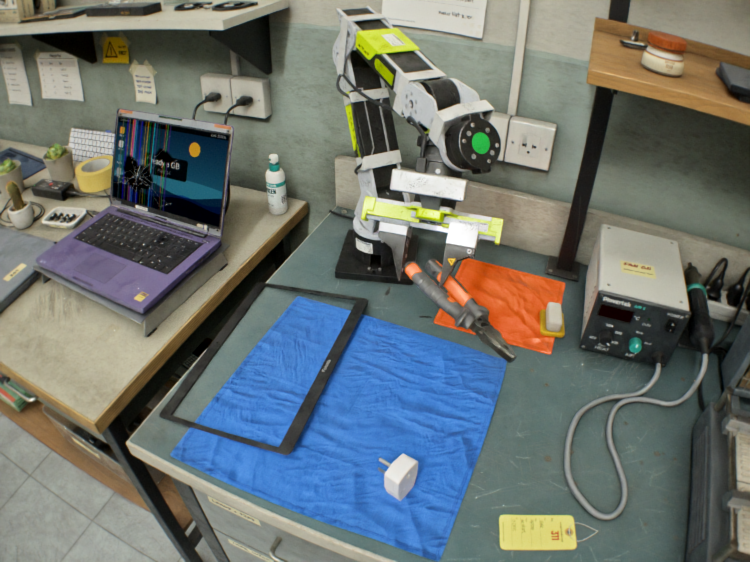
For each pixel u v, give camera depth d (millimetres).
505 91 926
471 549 572
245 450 678
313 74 1056
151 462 675
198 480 640
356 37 777
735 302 870
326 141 1137
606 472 649
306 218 1282
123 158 1063
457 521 603
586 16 792
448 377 790
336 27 977
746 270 837
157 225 1039
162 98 1243
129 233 1016
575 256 1022
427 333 866
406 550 571
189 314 920
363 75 861
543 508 612
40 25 963
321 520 602
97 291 880
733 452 536
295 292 943
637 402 744
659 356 769
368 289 953
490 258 1033
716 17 697
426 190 629
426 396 760
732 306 868
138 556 1241
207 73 1143
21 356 815
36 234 1121
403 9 903
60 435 1270
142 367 816
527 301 930
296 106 1115
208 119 1226
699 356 815
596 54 593
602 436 697
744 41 696
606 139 899
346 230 1103
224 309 1125
